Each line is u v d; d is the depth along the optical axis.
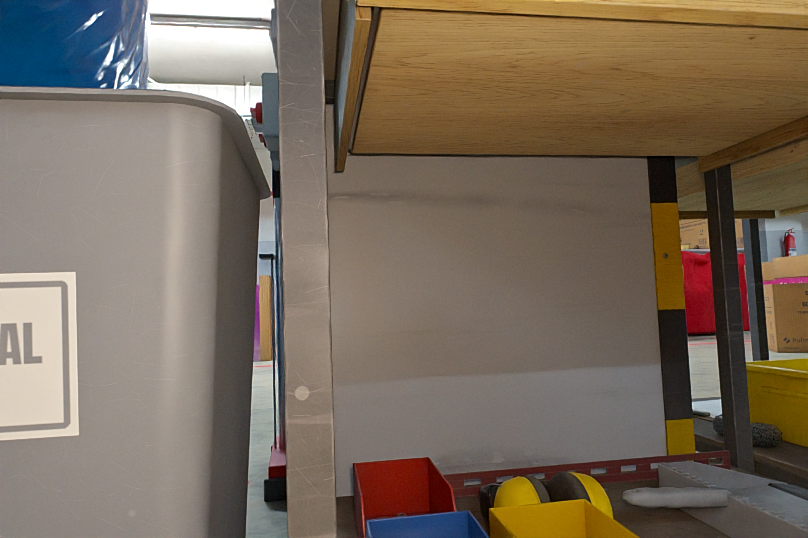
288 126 0.341
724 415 0.912
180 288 0.343
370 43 0.476
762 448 0.983
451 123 0.674
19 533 0.323
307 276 0.336
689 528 0.654
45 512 0.326
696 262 5.832
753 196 1.246
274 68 4.968
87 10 1.181
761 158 1.004
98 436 0.331
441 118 0.655
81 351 0.330
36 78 1.066
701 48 0.496
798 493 0.736
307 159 0.342
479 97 0.593
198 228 0.350
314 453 0.329
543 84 0.564
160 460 0.337
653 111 0.658
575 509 0.556
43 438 0.326
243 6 3.949
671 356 0.984
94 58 1.189
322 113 0.345
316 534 0.326
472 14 0.424
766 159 0.993
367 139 0.726
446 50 0.482
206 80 5.170
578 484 0.596
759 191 1.189
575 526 0.554
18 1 1.047
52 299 0.328
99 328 0.332
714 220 0.924
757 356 1.551
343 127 0.619
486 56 0.496
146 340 0.336
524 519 0.547
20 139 0.327
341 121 0.621
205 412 0.357
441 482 0.652
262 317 4.730
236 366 0.467
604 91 0.589
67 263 0.330
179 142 0.343
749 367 1.088
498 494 0.616
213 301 0.364
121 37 1.276
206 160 0.355
